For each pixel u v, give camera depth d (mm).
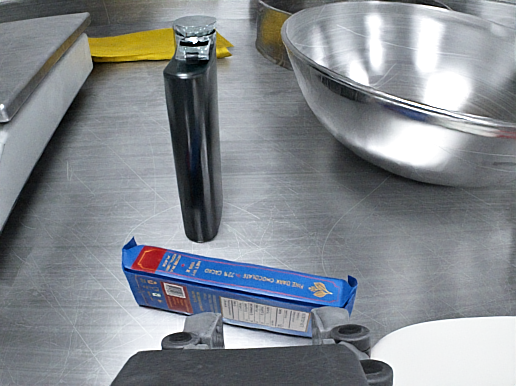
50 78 325
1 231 245
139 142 351
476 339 195
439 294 234
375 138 250
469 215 287
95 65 484
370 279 244
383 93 215
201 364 52
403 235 272
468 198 302
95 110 395
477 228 277
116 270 245
